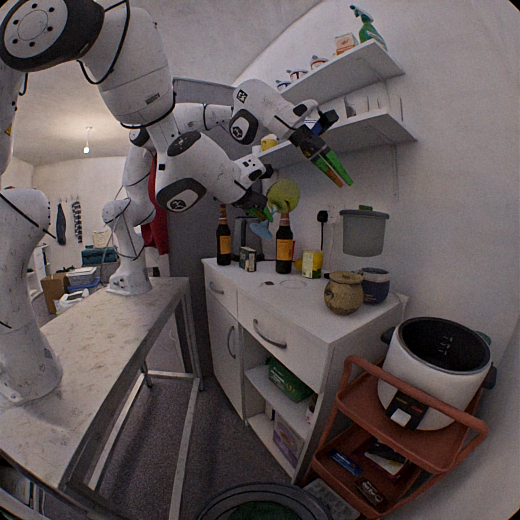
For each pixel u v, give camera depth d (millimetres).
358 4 385
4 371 157
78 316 531
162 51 170
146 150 649
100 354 380
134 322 552
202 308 1215
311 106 365
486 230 336
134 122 239
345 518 302
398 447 197
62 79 786
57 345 363
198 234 1124
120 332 488
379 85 509
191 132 332
